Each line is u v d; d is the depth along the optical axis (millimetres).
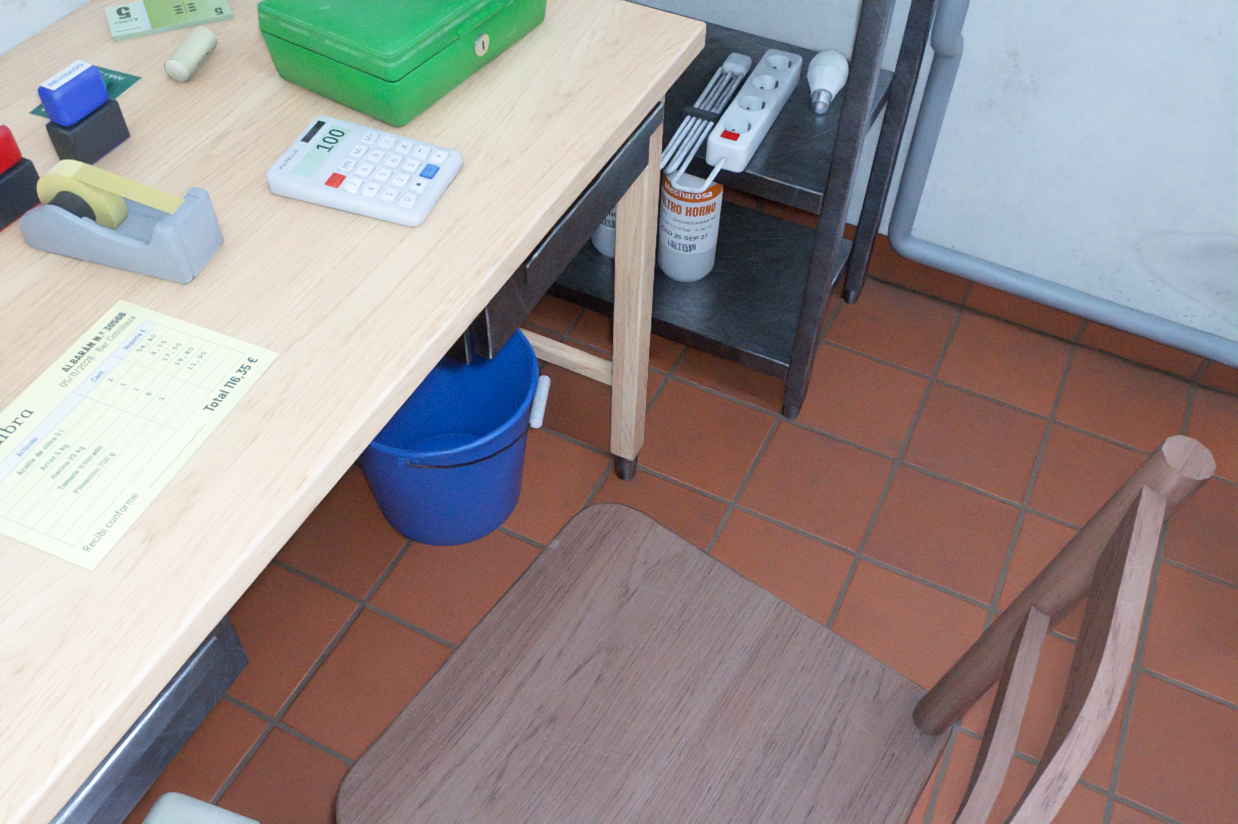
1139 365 1879
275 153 989
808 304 1588
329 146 967
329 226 923
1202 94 1533
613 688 975
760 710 964
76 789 630
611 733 947
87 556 702
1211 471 628
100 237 858
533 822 896
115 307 853
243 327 842
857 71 1301
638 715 959
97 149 969
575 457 1723
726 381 1836
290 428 777
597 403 1798
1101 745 1424
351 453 785
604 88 1068
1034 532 1644
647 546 1076
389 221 926
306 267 889
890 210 1900
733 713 962
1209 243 1677
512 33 1101
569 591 1040
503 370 1614
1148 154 1626
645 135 1116
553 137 1013
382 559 1591
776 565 1597
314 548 1602
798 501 1674
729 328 1749
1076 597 740
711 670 989
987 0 1580
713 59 1661
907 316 1948
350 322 848
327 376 810
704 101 1570
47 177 854
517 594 1037
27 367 811
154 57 1089
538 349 1571
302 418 783
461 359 1031
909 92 1628
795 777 925
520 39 1124
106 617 675
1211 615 1555
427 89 1019
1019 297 1899
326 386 804
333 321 849
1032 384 1845
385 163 953
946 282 1948
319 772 1381
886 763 934
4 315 846
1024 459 1737
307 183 933
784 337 1738
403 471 1436
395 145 975
